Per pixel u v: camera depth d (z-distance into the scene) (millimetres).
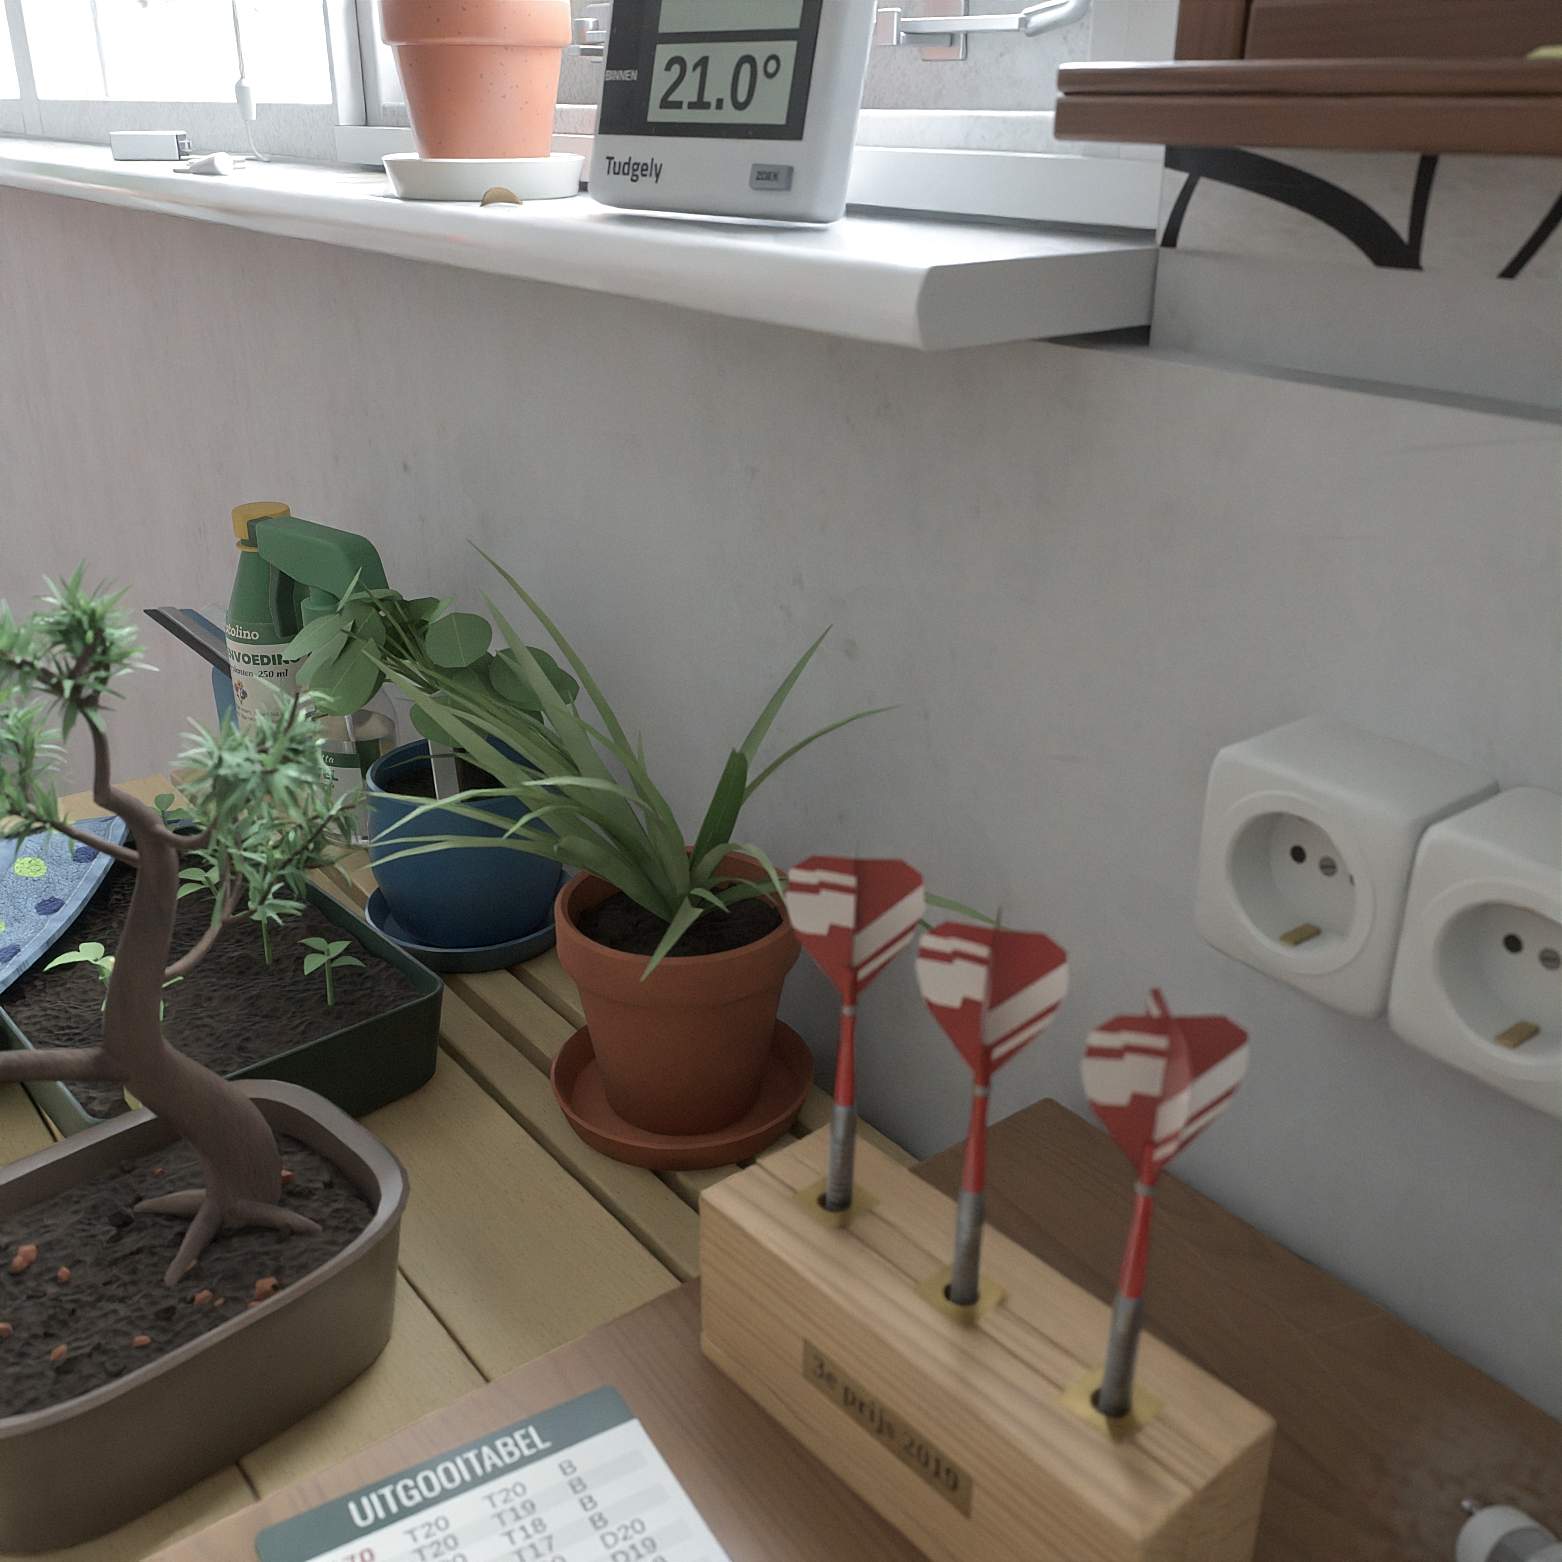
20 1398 453
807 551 623
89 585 1578
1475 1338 461
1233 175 452
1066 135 415
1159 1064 325
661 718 746
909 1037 649
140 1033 475
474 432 827
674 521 695
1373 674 433
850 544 601
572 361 730
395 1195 520
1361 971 409
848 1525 398
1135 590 494
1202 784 491
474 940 764
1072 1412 358
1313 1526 399
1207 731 485
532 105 670
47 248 1397
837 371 582
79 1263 504
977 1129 373
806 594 631
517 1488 407
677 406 671
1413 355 424
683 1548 391
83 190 1015
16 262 1495
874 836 634
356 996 667
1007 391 516
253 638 918
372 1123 652
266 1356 479
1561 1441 424
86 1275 501
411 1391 518
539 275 590
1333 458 427
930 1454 375
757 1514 401
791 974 710
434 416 860
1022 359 508
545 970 766
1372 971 406
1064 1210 511
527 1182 617
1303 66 357
